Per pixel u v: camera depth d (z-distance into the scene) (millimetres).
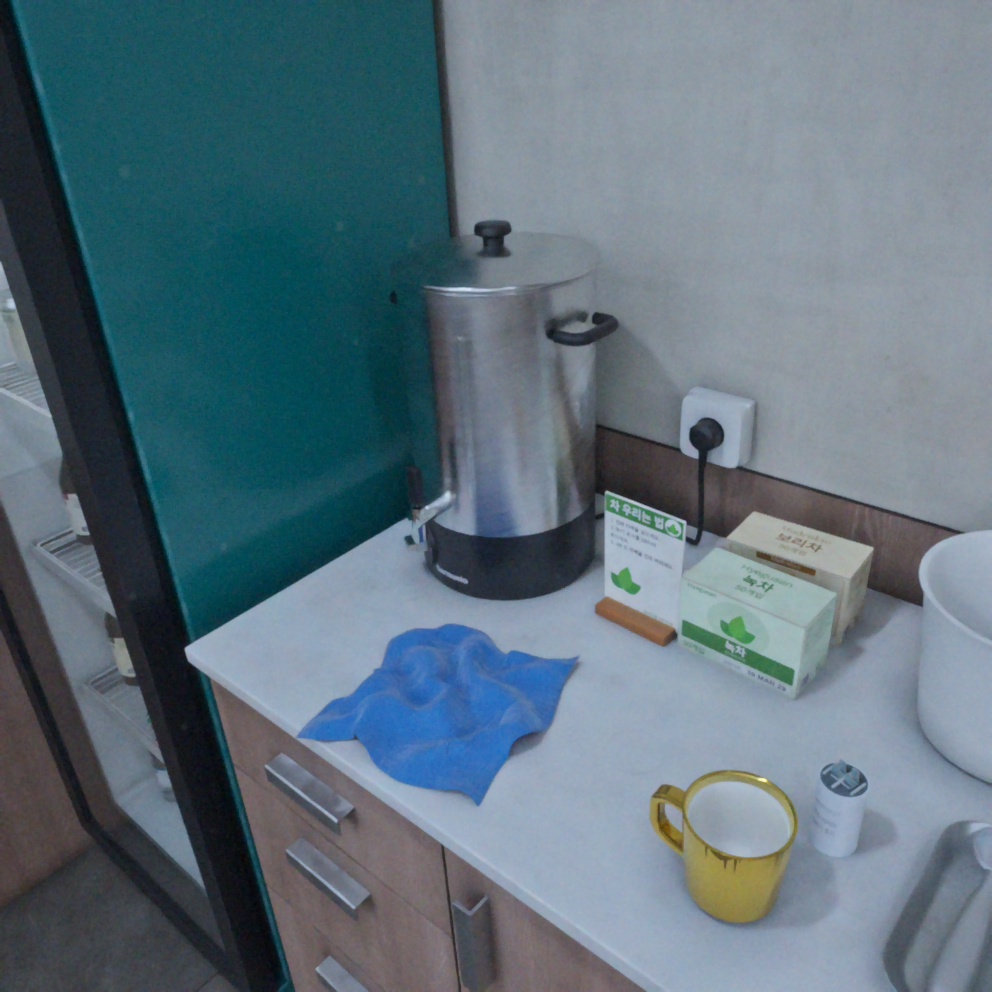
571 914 733
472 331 937
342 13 1058
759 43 930
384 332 1257
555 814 822
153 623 1106
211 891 1359
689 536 1214
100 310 944
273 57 1007
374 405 1284
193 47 935
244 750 1127
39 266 883
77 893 1830
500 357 949
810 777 843
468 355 952
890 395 991
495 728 896
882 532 1064
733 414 1092
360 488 1311
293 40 1020
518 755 887
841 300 983
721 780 737
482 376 961
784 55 919
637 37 1015
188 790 1228
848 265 963
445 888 904
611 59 1047
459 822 820
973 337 909
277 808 1134
